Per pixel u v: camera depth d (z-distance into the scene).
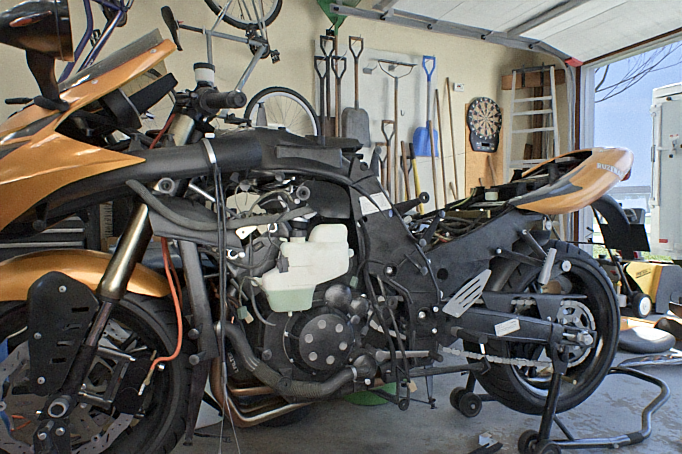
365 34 3.850
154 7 3.173
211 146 0.925
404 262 1.161
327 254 0.989
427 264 1.184
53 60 0.813
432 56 3.966
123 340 1.181
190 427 1.006
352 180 1.104
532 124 4.636
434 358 1.112
